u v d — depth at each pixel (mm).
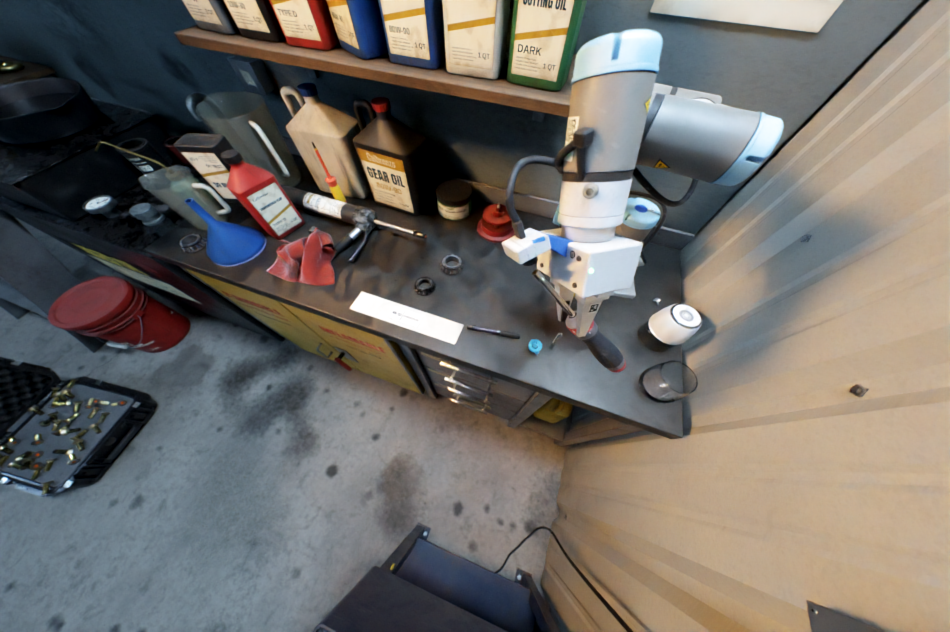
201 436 1337
